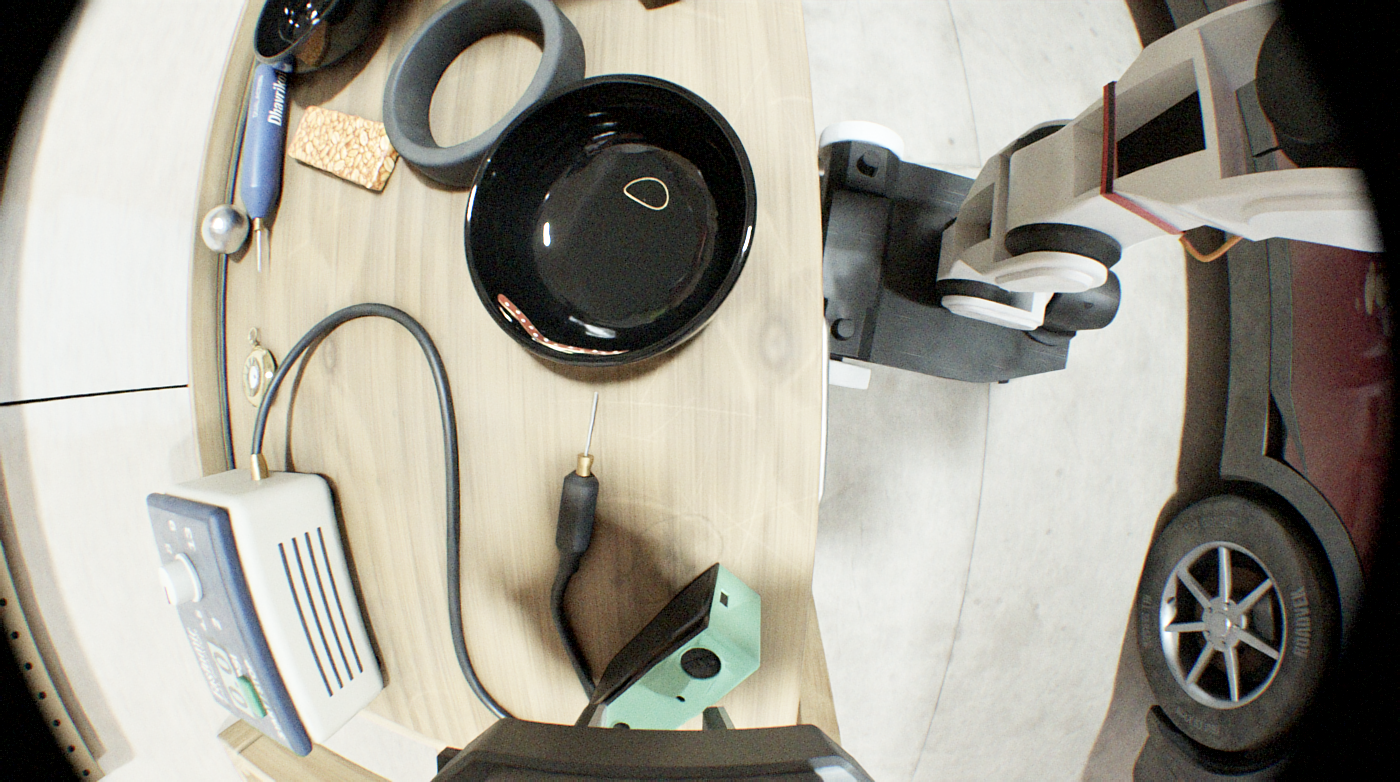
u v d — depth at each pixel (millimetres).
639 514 238
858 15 973
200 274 272
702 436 229
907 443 1059
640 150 202
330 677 227
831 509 1105
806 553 224
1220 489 871
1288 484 466
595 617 248
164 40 180
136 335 221
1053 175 356
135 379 222
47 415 143
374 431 265
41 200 120
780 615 230
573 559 231
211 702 242
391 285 254
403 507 266
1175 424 903
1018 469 1011
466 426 252
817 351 216
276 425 286
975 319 853
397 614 278
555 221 215
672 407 230
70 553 149
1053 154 354
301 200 265
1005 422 1010
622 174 208
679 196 205
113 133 166
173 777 172
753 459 225
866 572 1101
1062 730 1018
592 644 251
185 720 208
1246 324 616
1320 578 344
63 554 143
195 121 240
